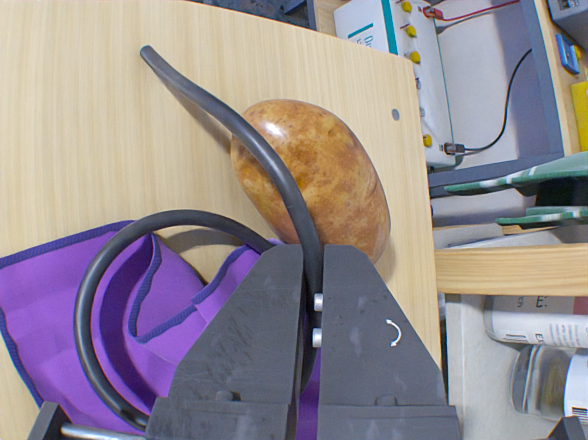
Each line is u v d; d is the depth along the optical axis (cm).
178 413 10.3
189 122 20.7
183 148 20.5
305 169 18.7
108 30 18.4
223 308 14.2
